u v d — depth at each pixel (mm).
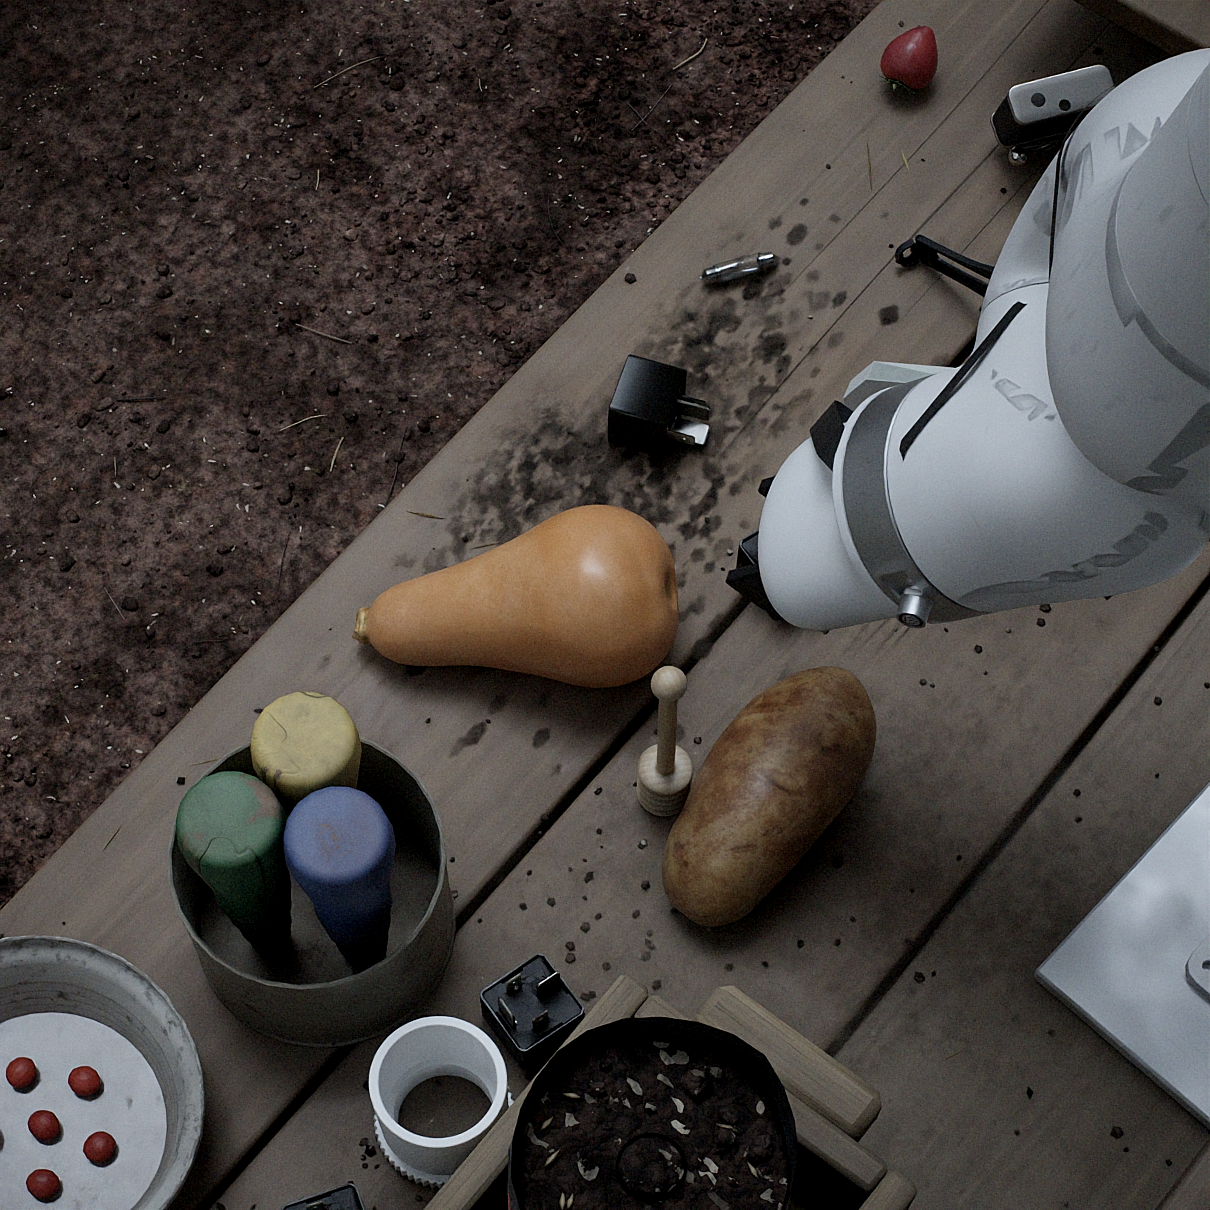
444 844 935
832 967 996
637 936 1000
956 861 1014
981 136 1153
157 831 1016
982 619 1056
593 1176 794
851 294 1118
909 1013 988
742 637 1052
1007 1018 988
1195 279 642
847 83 1164
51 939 956
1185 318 655
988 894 1008
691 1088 805
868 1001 994
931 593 831
